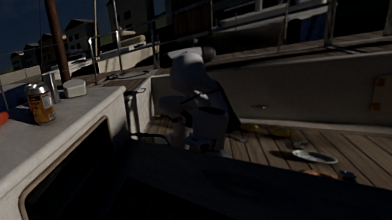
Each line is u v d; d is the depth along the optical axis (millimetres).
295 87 894
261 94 993
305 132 828
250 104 1039
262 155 768
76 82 578
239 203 296
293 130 861
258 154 779
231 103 1104
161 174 403
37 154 268
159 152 480
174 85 882
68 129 330
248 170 352
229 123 600
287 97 924
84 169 455
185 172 390
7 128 441
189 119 652
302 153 713
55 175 438
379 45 766
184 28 1427
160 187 370
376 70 723
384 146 657
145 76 1481
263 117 1014
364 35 2605
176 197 341
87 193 383
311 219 249
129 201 357
